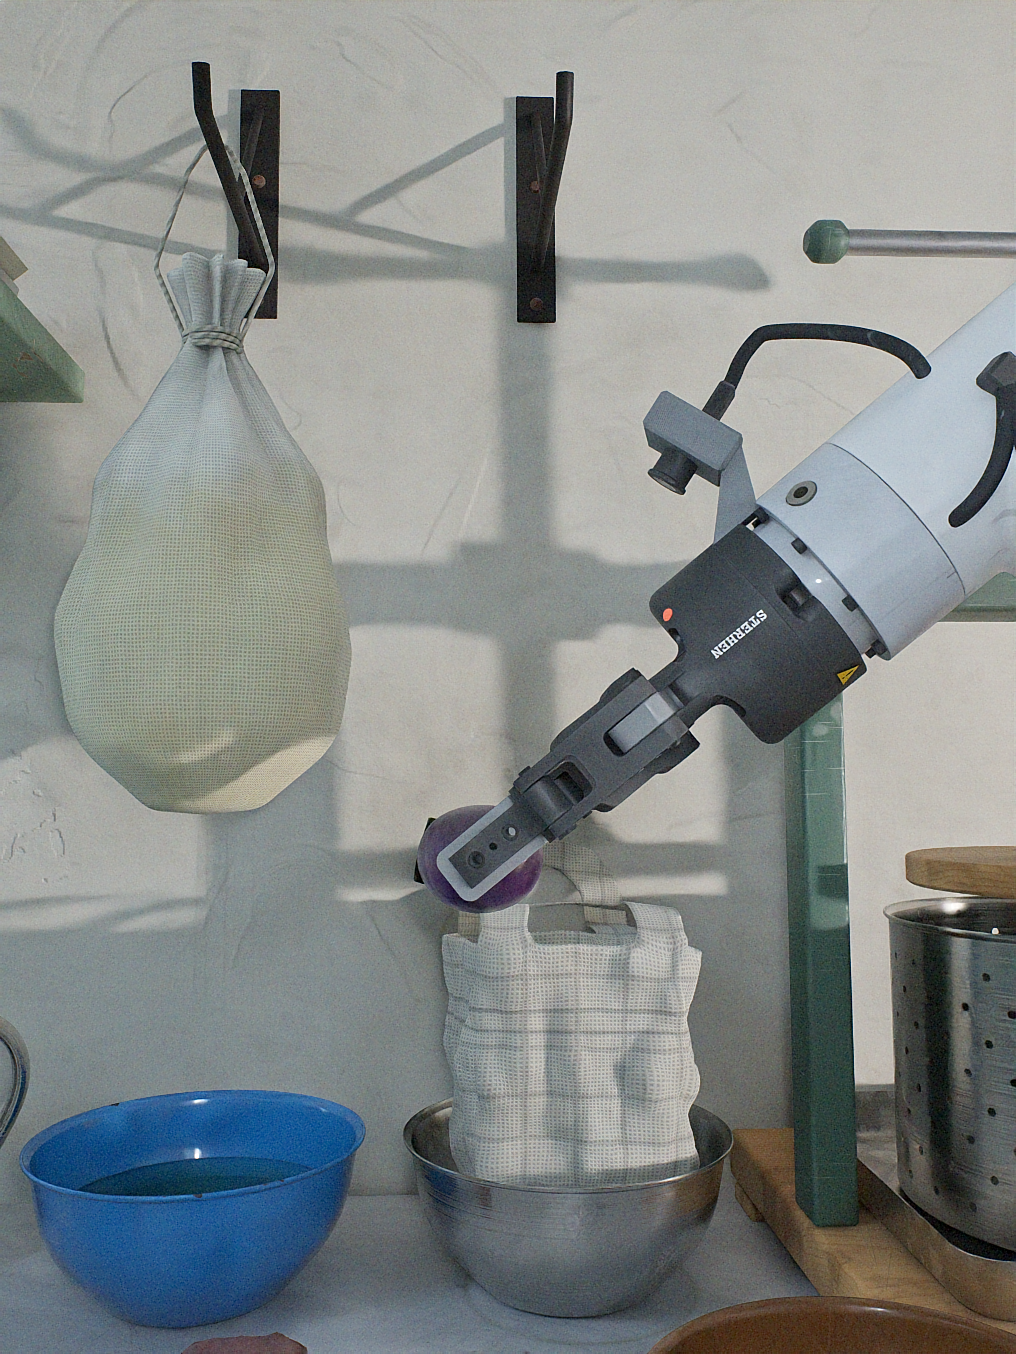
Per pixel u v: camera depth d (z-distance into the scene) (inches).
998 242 25.25
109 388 31.62
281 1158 26.84
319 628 23.57
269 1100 27.34
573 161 32.86
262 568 23.12
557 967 23.13
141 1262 20.89
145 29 32.57
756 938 31.18
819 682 16.09
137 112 32.35
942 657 32.13
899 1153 24.46
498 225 32.58
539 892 31.00
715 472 17.00
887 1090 31.00
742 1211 28.02
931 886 23.69
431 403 32.03
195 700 22.12
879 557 15.44
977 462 15.22
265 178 32.12
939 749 31.89
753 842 31.41
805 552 15.97
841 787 23.62
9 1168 29.70
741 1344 16.40
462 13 33.09
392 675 31.32
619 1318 22.55
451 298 32.33
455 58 32.96
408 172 32.59
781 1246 25.94
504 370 32.22
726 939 31.14
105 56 32.44
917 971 23.45
